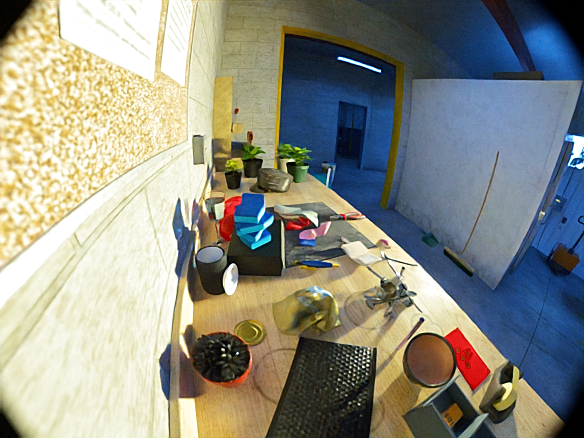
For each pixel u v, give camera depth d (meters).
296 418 0.238
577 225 1.348
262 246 0.580
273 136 2.387
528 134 0.886
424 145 2.525
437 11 1.128
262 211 0.543
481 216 1.714
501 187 1.365
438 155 2.297
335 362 0.346
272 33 1.654
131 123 0.186
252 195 0.577
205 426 0.207
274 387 0.306
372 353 0.364
